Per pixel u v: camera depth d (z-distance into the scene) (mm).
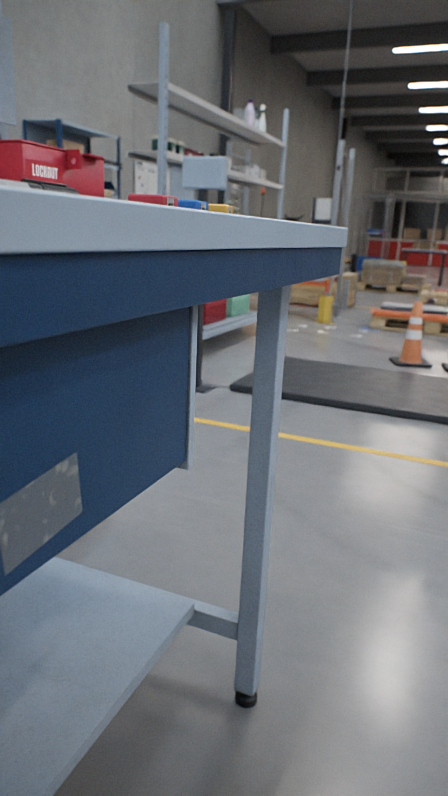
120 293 371
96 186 963
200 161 3057
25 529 363
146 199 634
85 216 317
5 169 816
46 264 303
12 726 819
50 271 307
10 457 340
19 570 363
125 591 1135
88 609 1076
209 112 3824
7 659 944
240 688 1119
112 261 357
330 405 3143
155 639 1006
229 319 4742
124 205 350
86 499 420
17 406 339
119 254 363
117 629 1027
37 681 902
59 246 301
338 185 5821
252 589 1053
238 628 1086
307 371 3744
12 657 949
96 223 327
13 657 949
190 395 555
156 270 408
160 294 419
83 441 406
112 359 424
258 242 570
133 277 382
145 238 377
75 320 332
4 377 326
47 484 376
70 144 5536
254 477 995
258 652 1100
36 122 5471
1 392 326
